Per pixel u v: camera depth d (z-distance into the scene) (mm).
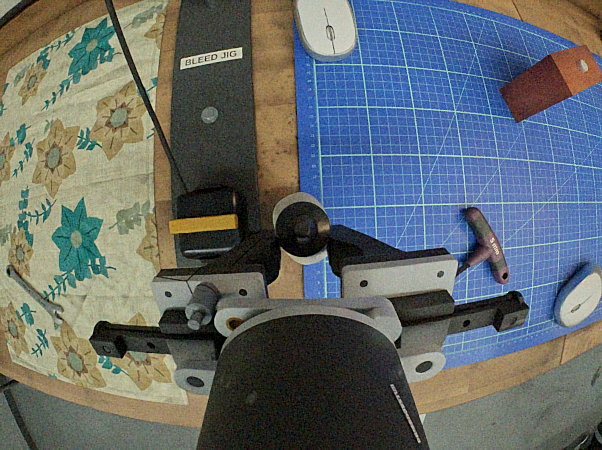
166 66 285
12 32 259
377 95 277
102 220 285
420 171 276
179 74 279
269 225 282
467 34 274
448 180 275
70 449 1214
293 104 282
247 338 69
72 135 287
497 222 274
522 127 273
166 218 284
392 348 72
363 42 278
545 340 271
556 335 270
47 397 1216
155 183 285
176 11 286
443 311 95
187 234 241
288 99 282
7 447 918
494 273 264
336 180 278
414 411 53
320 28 253
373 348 64
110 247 285
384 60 277
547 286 271
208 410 56
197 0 279
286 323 69
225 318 83
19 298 289
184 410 284
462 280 274
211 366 81
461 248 275
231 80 277
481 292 274
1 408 1058
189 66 278
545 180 272
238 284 99
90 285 285
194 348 93
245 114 277
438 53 275
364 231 277
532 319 271
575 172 270
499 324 92
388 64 277
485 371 275
